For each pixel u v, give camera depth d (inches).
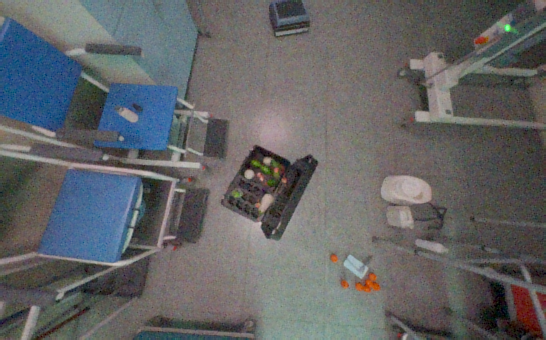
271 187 52.98
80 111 42.81
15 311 34.28
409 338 41.01
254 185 47.12
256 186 47.63
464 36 64.85
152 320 46.03
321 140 56.44
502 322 38.69
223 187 53.36
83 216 30.49
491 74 61.37
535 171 54.01
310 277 48.03
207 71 62.11
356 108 58.80
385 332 45.25
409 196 45.41
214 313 46.31
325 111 58.61
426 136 56.58
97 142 35.87
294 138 56.63
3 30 24.13
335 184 53.42
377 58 62.97
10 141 31.73
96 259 29.38
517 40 35.71
